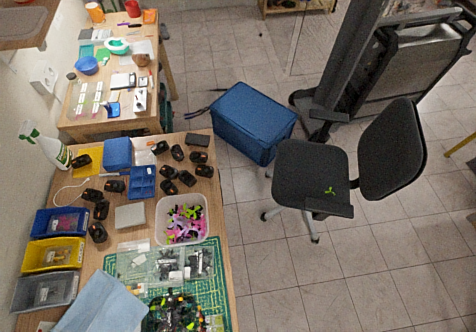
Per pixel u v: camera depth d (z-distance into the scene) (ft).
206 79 8.152
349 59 5.454
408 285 5.004
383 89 5.758
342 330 4.621
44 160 3.528
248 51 8.901
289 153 4.862
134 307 2.581
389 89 5.812
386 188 3.354
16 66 3.239
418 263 5.218
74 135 4.112
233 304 2.748
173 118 7.293
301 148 4.923
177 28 9.651
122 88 4.197
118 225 3.126
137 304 2.598
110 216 3.271
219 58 8.704
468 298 4.883
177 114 7.373
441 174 6.306
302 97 7.148
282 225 5.643
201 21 9.894
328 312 4.769
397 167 3.185
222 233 3.152
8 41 2.654
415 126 3.115
